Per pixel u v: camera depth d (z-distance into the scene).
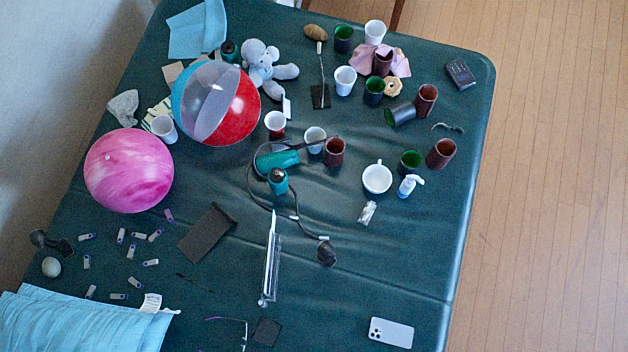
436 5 2.639
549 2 2.637
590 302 2.089
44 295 1.423
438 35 2.572
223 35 1.975
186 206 1.735
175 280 1.644
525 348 2.027
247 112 1.623
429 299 1.611
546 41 2.551
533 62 2.507
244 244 1.684
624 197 2.250
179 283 1.640
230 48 1.763
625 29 2.571
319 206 1.728
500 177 2.291
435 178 1.761
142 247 1.684
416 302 1.608
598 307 2.081
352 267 1.653
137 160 1.501
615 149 2.334
